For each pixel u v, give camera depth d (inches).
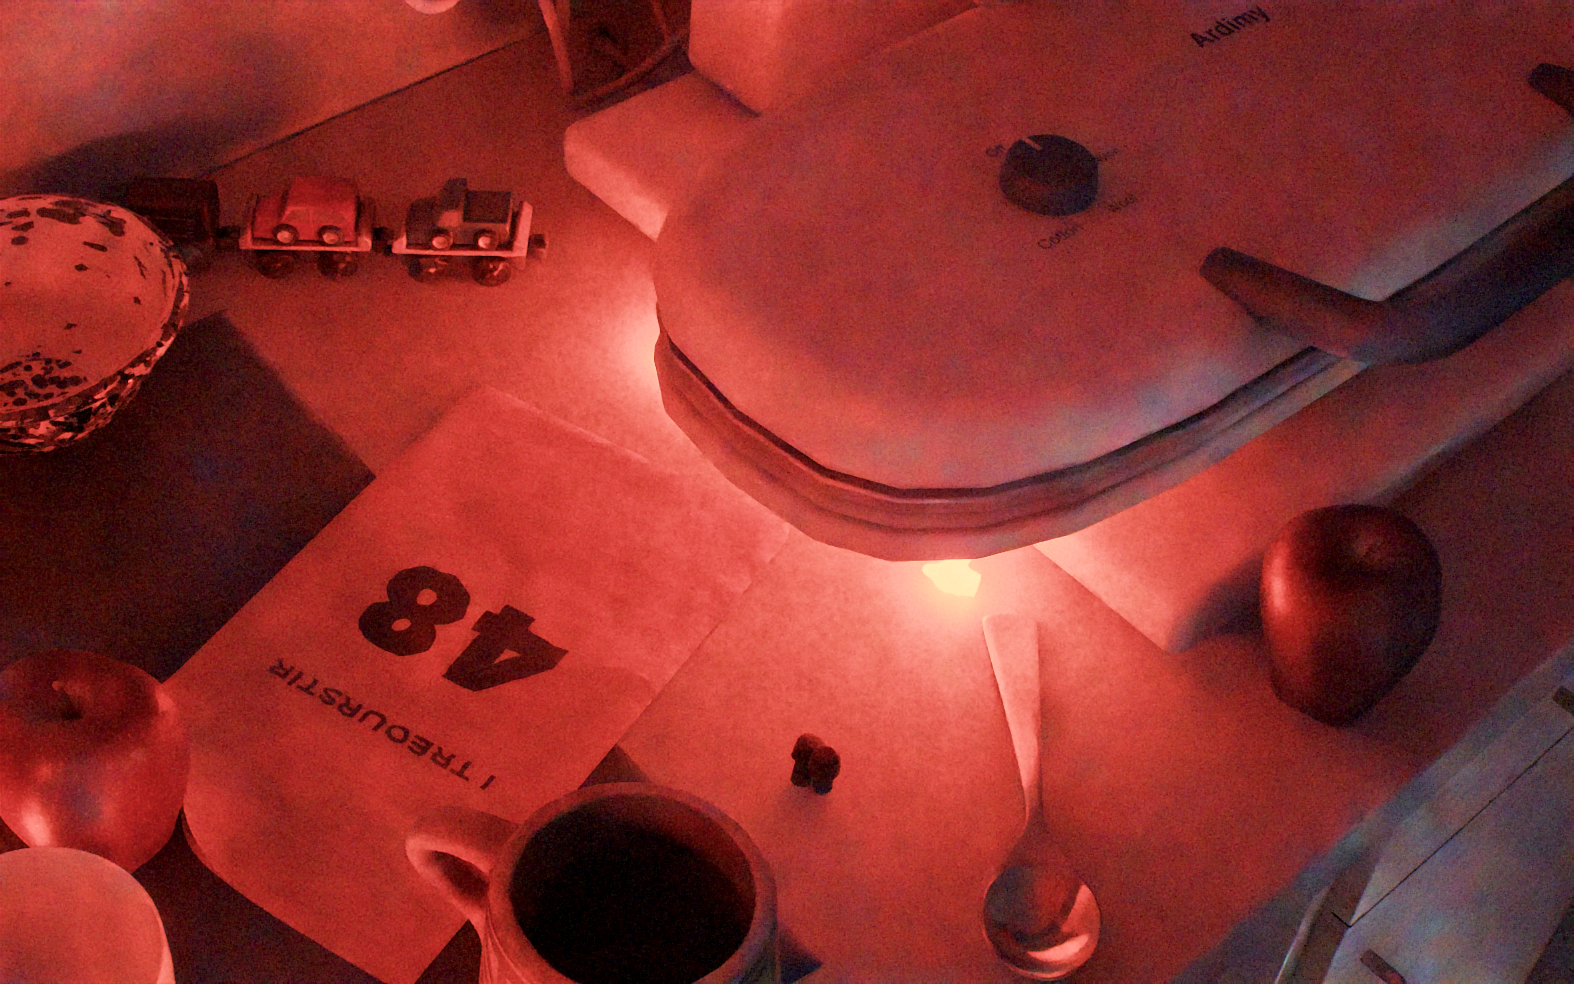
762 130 36.84
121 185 42.50
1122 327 34.08
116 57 41.93
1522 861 52.52
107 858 31.40
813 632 37.88
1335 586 34.94
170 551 37.91
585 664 36.91
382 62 46.93
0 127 40.94
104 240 40.71
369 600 37.46
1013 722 36.21
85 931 31.55
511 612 37.55
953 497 33.62
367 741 35.39
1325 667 35.24
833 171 36.21
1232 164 37.29
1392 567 35.24
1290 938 44.27
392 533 38.56
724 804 35.24
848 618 38.17
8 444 37.50
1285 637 35.63
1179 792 36.09
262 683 36.02
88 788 30.55
